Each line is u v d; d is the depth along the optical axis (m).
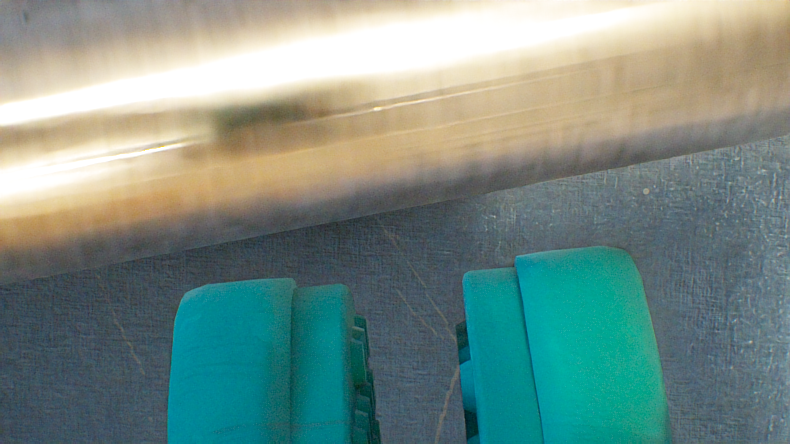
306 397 0.124
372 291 0.210
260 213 0.181
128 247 0.181
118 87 0.172
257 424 0.122
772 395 0.219
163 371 0.208
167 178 0.175
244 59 0.173
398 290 0.210
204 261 0.206
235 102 0.174
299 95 0.174
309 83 0.174
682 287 0.215
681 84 0.181
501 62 0.177
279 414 0.123
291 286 0.135
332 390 0.125
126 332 0.206
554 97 0.179
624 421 0.120
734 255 0.215
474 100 0.178
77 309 0.205
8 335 0.204
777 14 0.180
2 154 0.171
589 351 0.125
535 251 0.211
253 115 0.174
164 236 0.181
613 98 0.180
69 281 0.204
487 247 0.211
